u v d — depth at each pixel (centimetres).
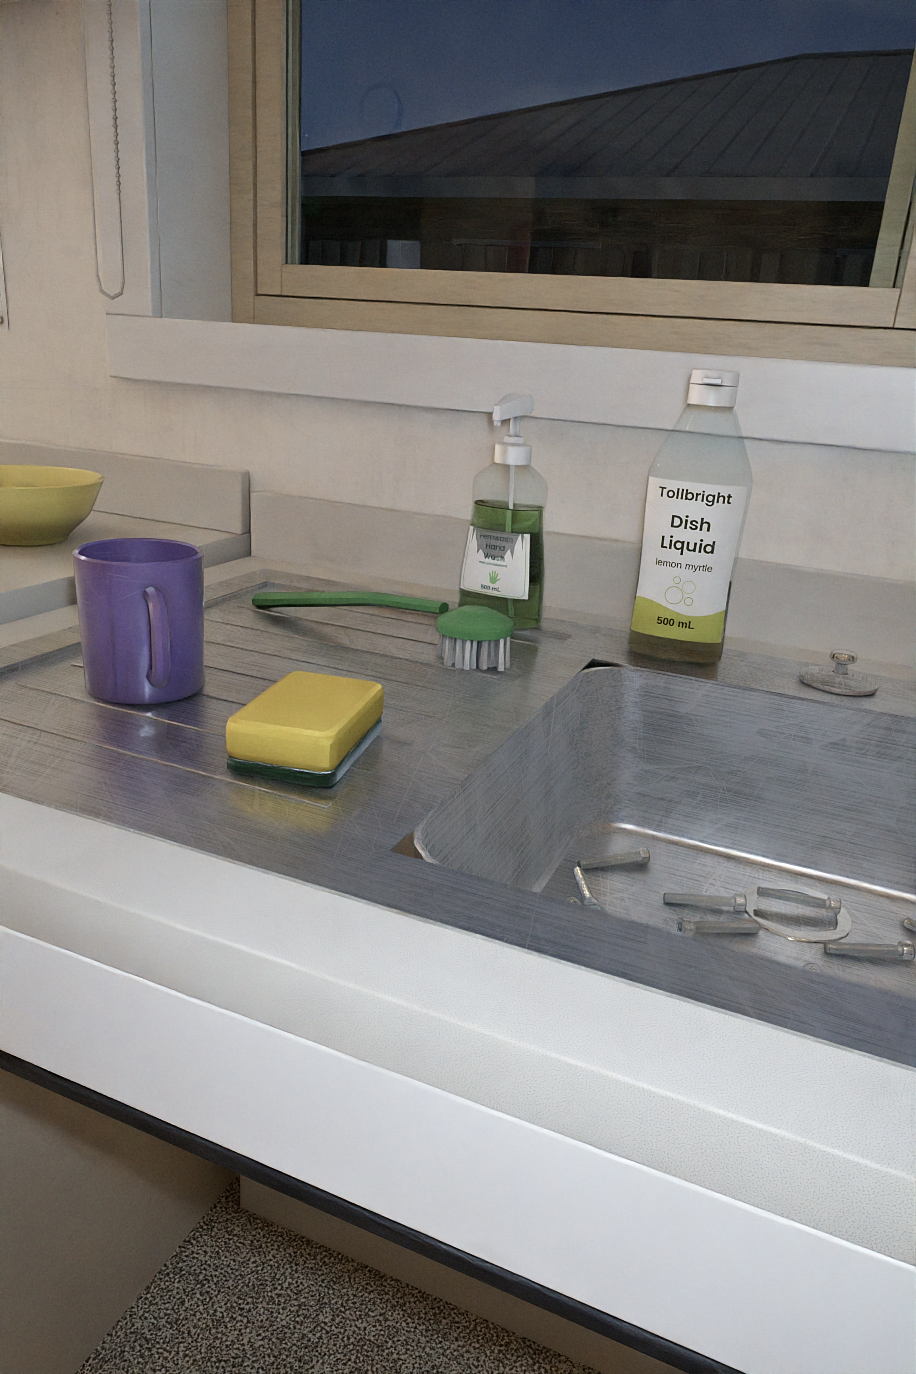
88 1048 43.5
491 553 81.1
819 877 72.9
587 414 86.4
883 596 80.2
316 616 84.8
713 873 72.7
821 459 81.4
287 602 83.3
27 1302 96.2
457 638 72.1
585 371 85.3
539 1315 111.1
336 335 93.8
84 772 50.9
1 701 61.2
